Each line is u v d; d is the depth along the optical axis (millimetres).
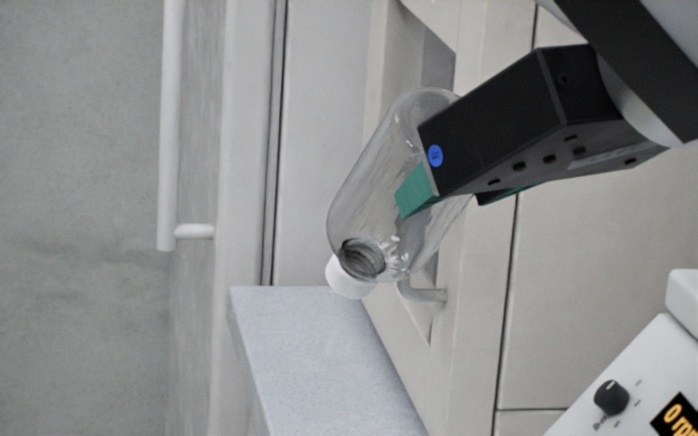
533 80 678
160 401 2491
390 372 1518
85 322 2428
